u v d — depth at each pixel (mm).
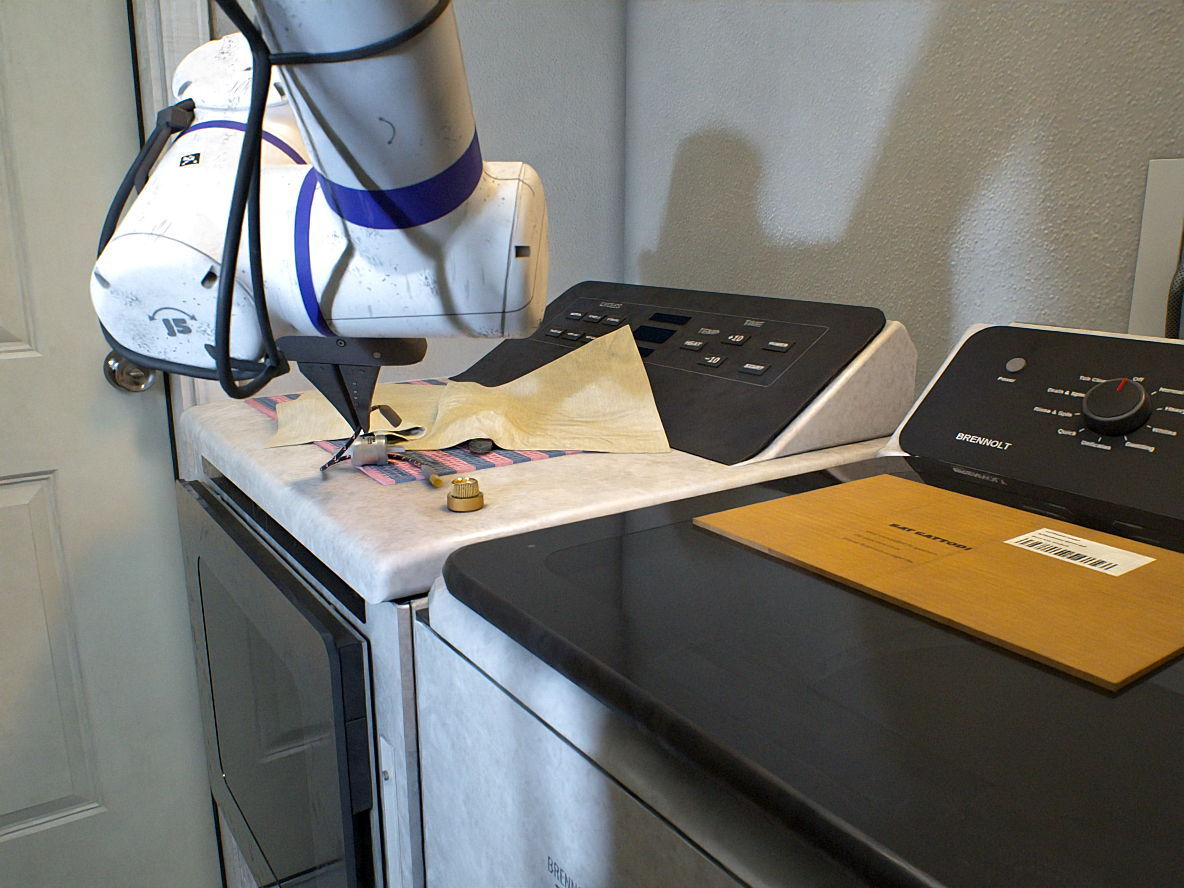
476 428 967
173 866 1515
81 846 1424
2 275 1223
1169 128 905
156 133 556
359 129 420
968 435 854
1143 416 755
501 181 499
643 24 1537
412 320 519
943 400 902
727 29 1382
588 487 829
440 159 449
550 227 1570
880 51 1169
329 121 420
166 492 1395
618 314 1312
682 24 1460
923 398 923
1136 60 921
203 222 497
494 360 1384
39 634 1333
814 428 948
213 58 588
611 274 1659
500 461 905
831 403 955
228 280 394
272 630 857
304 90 410
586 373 1210
